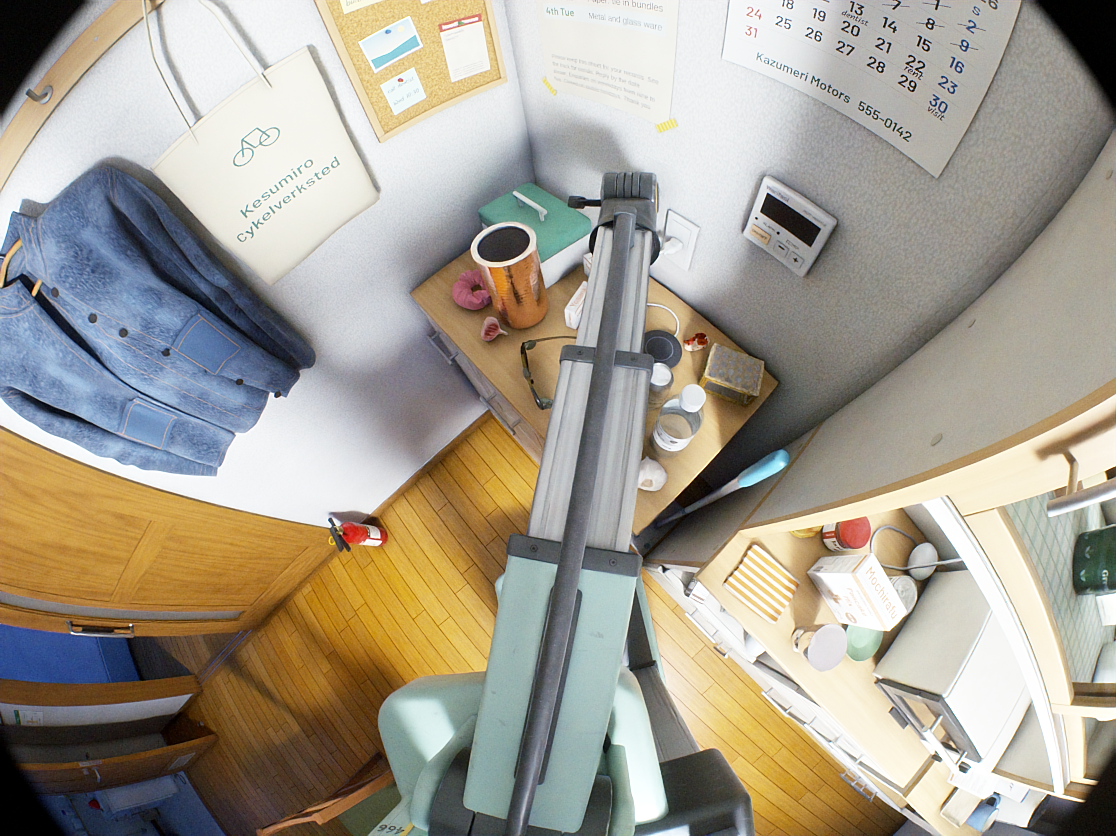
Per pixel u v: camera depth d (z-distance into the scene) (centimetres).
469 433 162.7
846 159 29.2
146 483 55.1
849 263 39.6
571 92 52.7
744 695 116.8
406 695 37.0
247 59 21.8
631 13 31.2
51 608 31.2
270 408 77.0
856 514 28.6
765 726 110.3
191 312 42.9
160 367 42.0
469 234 85.9
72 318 22.9
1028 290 13.7
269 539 109.9
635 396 29.4
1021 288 15.0
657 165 54.5
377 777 84.2
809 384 63.0
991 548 15.2
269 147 34.9
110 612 56.6
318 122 37.9
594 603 23.6
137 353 36.5
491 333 73.1
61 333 21.1
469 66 48.9
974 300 25.5
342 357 85.1
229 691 127.3
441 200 72.5
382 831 22.7
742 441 99.2
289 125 34.7
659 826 27.9
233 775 106.4
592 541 25.9
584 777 19.1
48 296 17.2
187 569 82.6
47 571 30.0
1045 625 9.9
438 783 20.9
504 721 21.1
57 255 15.0
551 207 73.9
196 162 27.6
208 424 60.5
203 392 53.2
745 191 45.5
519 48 49.7
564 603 21.2
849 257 39.0
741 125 36.9
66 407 26.3
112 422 37.1
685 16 27.3
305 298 65.8
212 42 16.9
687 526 117.3
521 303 68.9
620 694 35.4
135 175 22.4
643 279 34.3
